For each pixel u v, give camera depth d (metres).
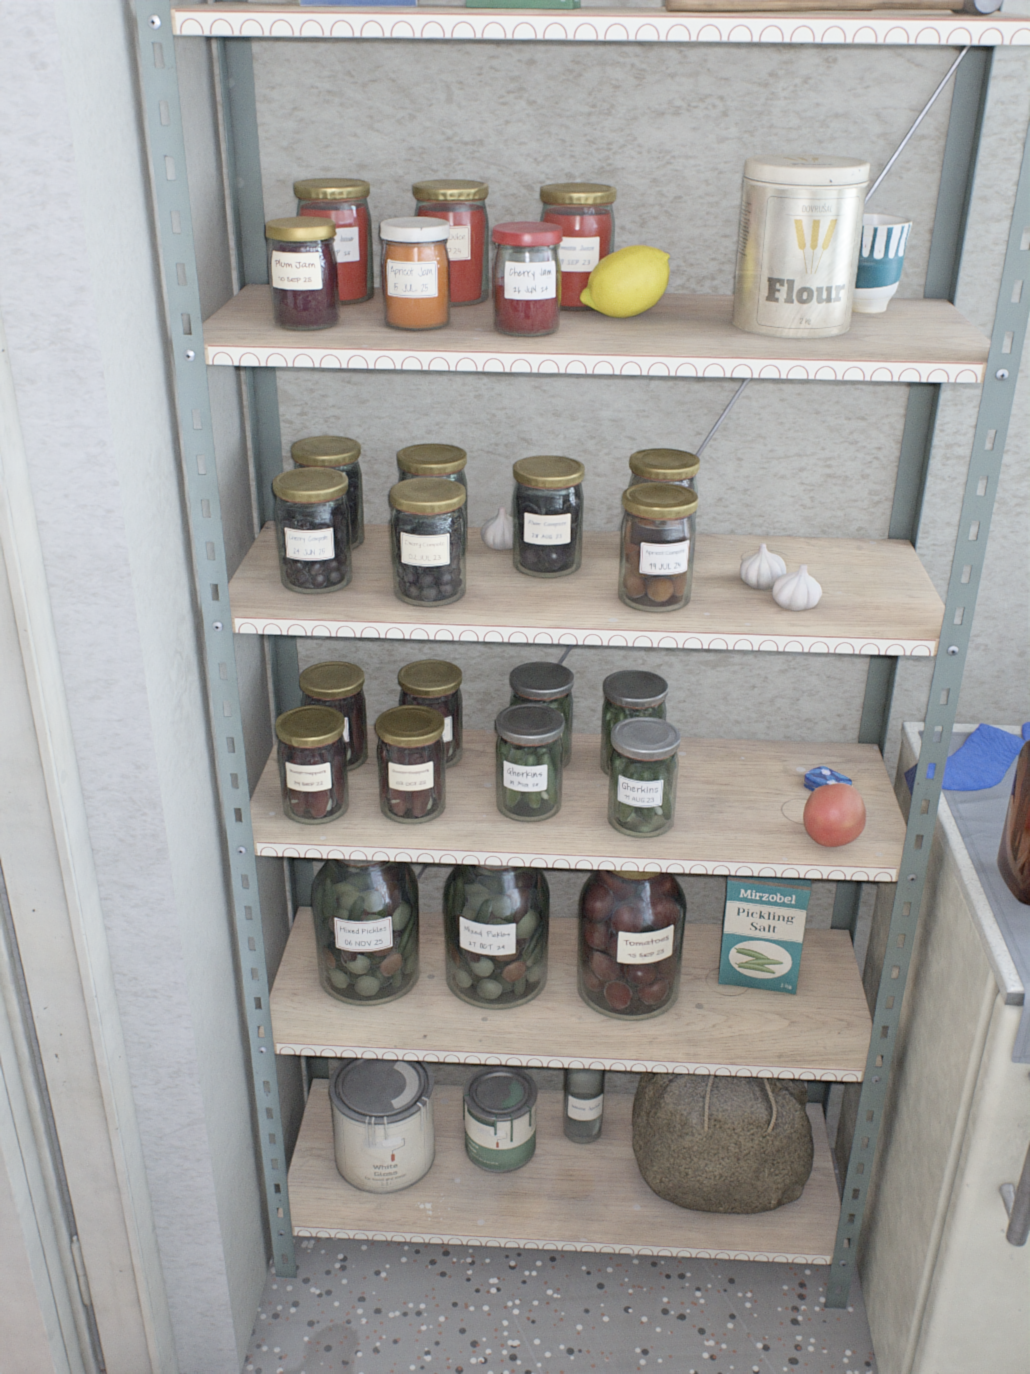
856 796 1.647
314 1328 1.973
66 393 1.246
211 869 1.661
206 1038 1.665
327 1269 2.063
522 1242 1.990
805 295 1.412
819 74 1.520
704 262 1.622
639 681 1.792
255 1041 1.829
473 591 1.602
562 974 1.962
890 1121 1.857
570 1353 1.941
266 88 1.560
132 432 1.318
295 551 1.563
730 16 1.222
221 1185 1.763
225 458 1.660
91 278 1.197
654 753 1.632
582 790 1.790
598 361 1.375
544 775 1.689
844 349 1.394
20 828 1.413
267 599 1.576
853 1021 1.879
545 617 1.539
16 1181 1.589
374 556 1.694
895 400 1.687
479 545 1.730
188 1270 1.805
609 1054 1.818
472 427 1.735
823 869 1.650
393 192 1.606
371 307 1.547
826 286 1.411
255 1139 1.948
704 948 2.017
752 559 1.605
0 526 1.245
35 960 1.496
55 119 1.135
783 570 1.603
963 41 1.221
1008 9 1.479
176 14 1.248
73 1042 1.550
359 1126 1.996
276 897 2.031
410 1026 1.863
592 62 1.527
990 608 1.810
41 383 1.243
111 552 1.319
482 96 1.551
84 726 1.414
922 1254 1.670
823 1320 1.993
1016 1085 1.427
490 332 1.446
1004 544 1.767
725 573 1.656
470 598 1.584
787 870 1.654
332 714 1.705
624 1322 1.987
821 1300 2.023
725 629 1.515
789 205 1.375
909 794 1.815
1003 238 1.590
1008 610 1.810
